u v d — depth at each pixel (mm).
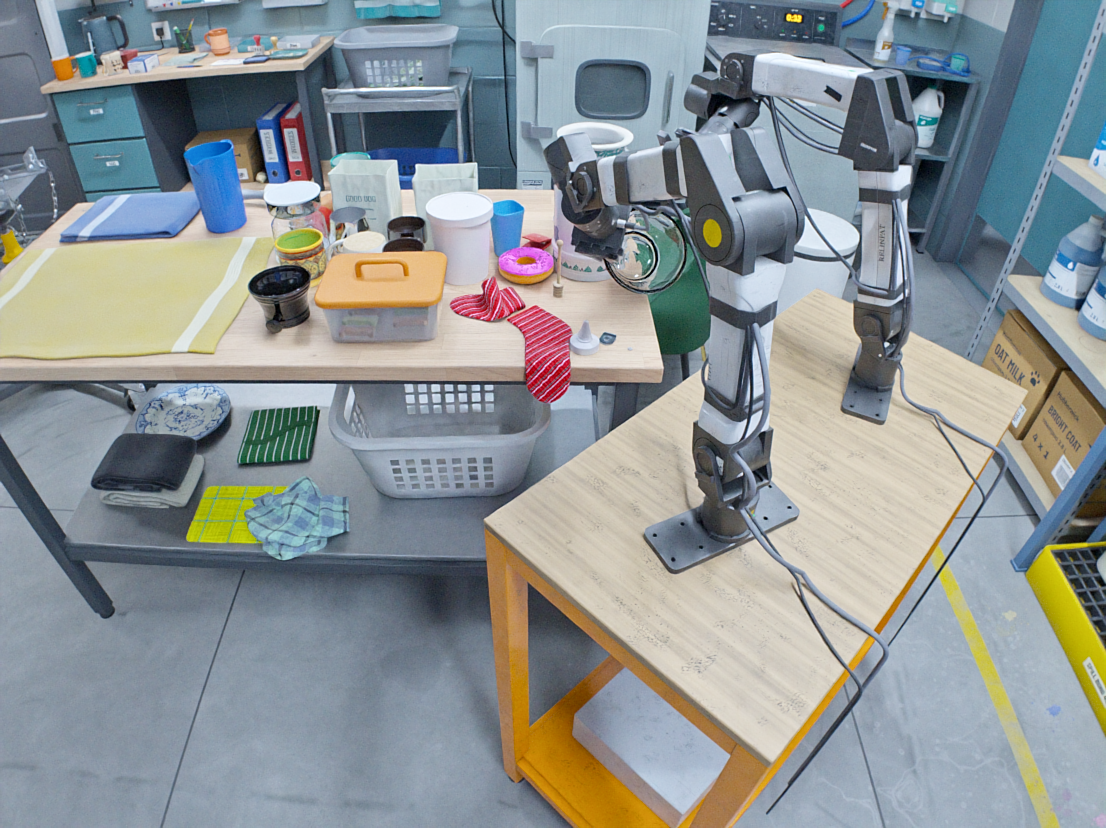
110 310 1192
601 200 802
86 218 1469
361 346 1120
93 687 1505
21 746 1370
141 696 1500
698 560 789
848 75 853
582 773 1277
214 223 1416
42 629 1612
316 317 1184
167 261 1336
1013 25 2463
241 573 1788
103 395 2341
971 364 1113
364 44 2501
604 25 2271
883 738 1462
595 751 1282
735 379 696
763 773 637
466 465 1517
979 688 1545
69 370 1077
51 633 1606
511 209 1337
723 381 714
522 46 2321
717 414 734
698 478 774
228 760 1402
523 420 1756
